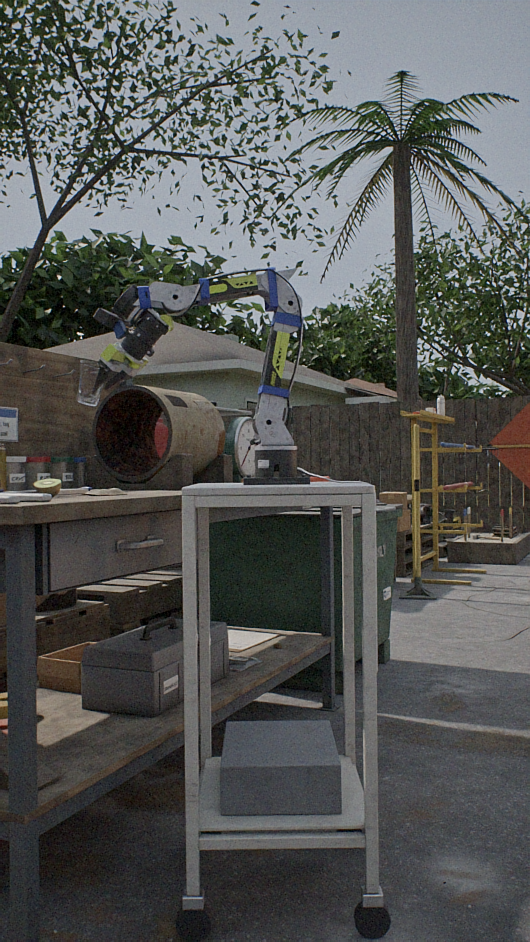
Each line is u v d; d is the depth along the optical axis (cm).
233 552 335.1
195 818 154.9
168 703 212.2
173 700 214.7
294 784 160.9
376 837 155.1
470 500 1045.6
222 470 253.5
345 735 193.1
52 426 253.9
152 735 192.1
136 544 174.8
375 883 155.1
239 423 290.4
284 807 161.0
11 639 149.5
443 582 618.3
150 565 187.4
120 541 175.6
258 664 260.2
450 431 1055.6
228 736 178.7
